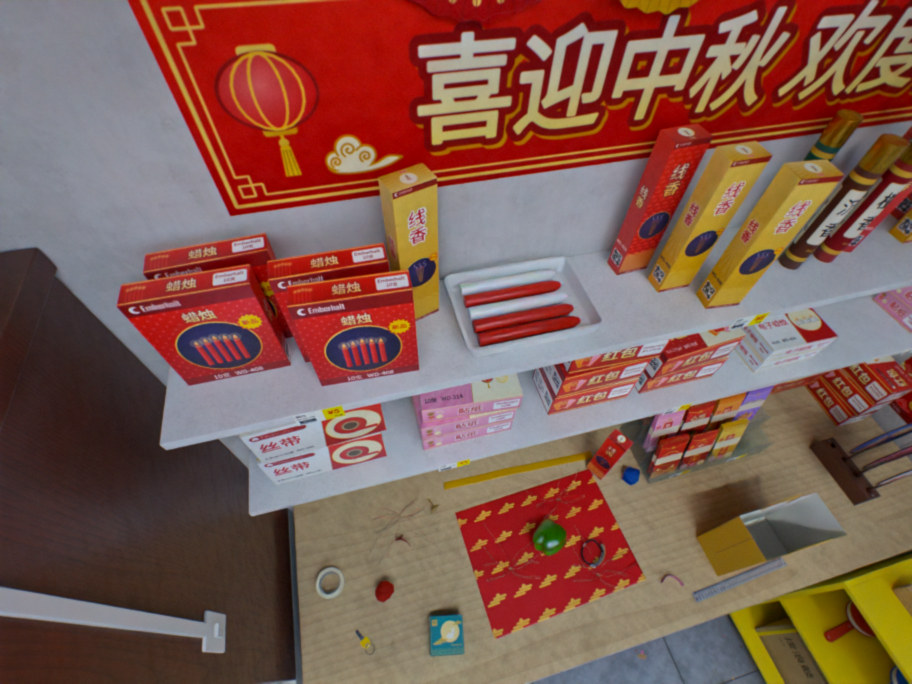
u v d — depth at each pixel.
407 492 1.379
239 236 0.590
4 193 0.475
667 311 0.723
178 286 0.502
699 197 0.615
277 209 0.568
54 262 0.551
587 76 0.536
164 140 0.475
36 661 0.426
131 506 0.619
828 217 0.700
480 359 0.659
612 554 1.288
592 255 0.796
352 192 0.577
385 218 0.553
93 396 0.587
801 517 1.231
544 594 1.224
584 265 0.781
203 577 0.779
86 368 0.584
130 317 0.499
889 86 0.672
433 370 0.646
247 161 0.510
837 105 0.675
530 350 0.671
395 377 0.637
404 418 0.953
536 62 0.507
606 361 0.830
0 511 0.421
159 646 0.617
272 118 0.481
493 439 0.929
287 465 0.810
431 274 0.636
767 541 1.318
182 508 0.755
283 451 0.760
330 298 0.497
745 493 1.402
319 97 0.477
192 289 0.500
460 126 0.544
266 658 0.983
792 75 0.611
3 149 0.443
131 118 0.451
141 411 0.692
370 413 0.749
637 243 0.714
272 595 1.101
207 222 0.562
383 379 0.635
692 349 0.879
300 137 0.505
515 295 0.712
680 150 0.585
